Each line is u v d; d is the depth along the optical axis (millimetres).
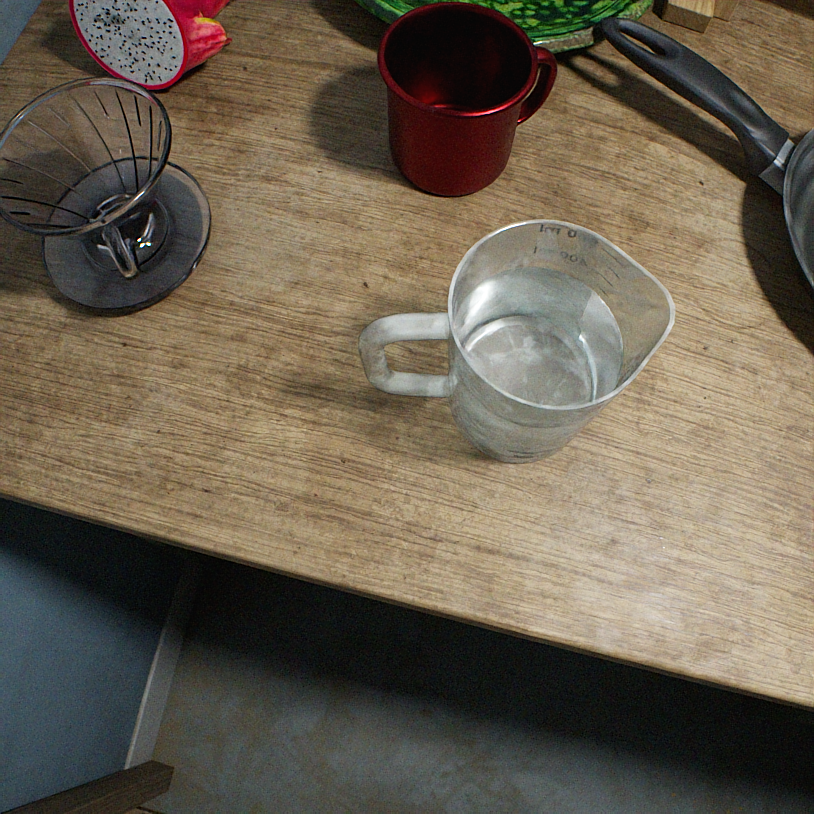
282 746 1213
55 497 377
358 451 393
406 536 388
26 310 392
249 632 1237
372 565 385
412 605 388
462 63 394
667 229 428
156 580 1044
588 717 1258
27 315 391
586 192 428
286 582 1254
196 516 382
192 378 393
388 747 1226
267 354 398
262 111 421
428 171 396
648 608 392
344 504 389
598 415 406
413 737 1231
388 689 1240
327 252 409
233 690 1220
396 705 1237
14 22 417
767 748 1272
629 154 435
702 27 451
